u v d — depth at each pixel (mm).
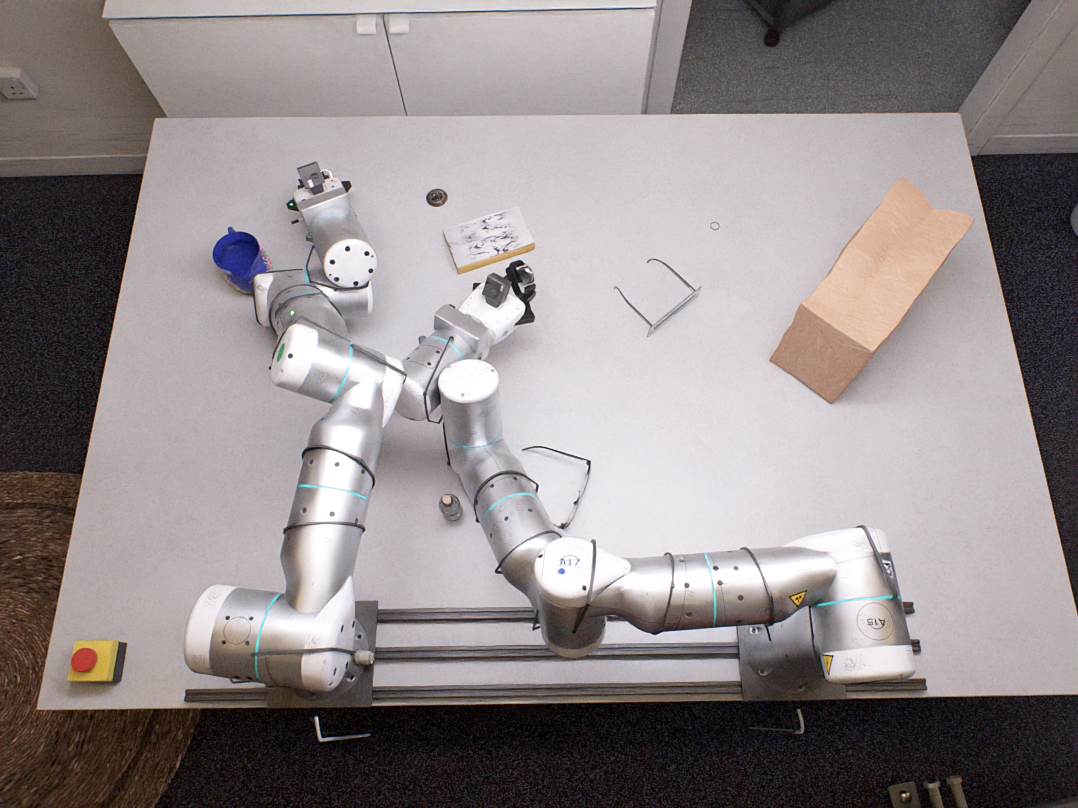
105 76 2335
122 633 1495
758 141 1899
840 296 1486
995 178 2755
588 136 1901
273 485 1597
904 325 1732
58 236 2647
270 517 1574
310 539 1112
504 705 2148
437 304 1741
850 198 1845
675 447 1631
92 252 2626
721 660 1486
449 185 1849
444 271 1770
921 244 1509
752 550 1144
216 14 1762
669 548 1559
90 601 1515
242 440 1629
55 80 2342
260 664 1061
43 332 2524
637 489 1600
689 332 1722
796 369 1652
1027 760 2109
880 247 1514
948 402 1670
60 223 2664
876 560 1105
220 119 1910
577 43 1873
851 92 2880
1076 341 2539
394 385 1247
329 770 2089
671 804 2067
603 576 1101
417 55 1891
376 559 1547
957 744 2122
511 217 1787
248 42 1838
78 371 2478
